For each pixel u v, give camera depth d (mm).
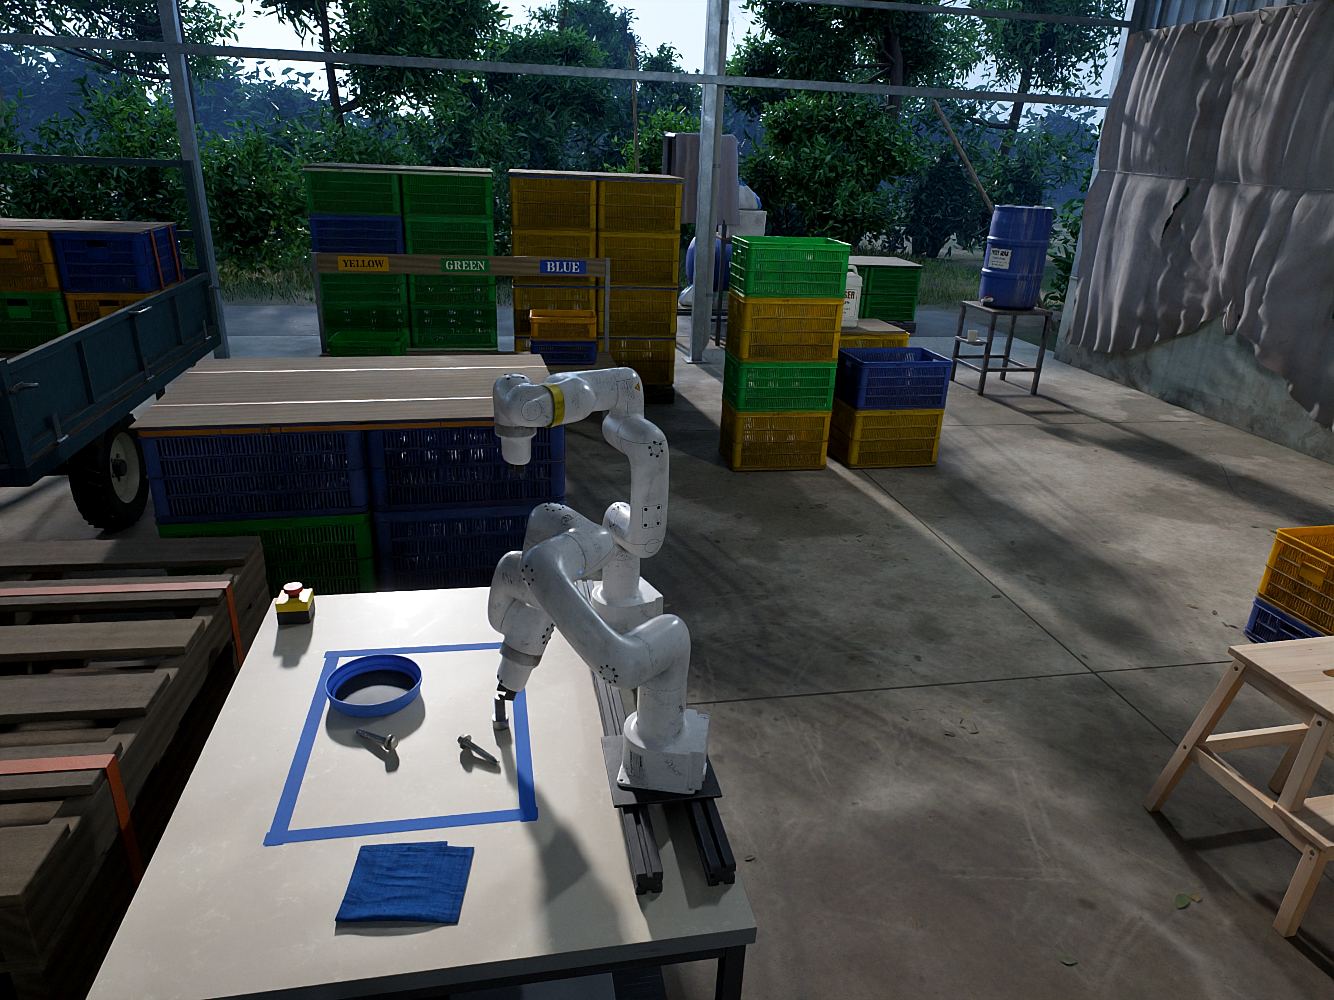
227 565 2147
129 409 3954
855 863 2412
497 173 12016
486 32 16117
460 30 15638
